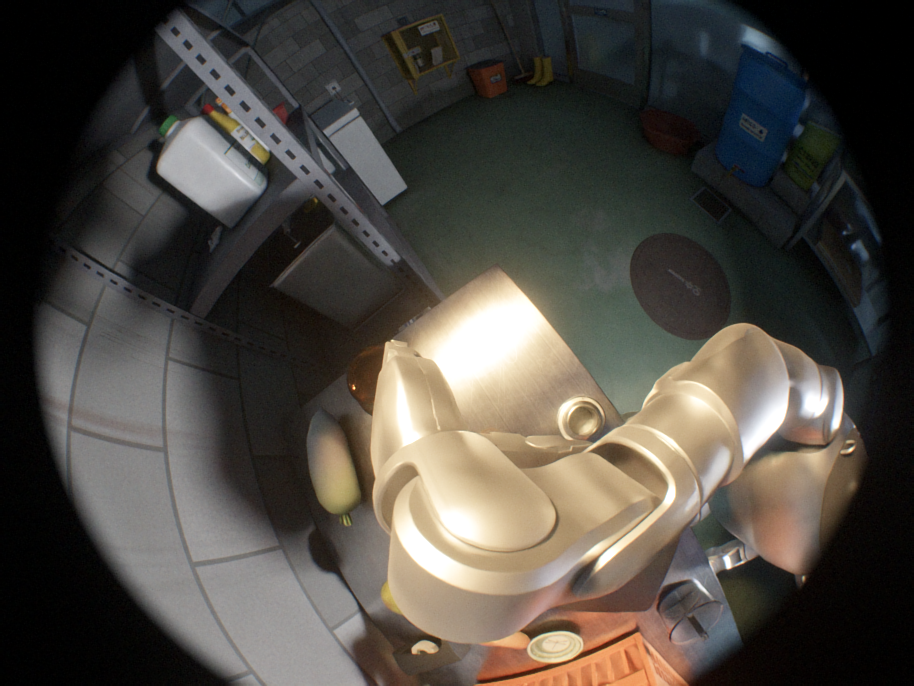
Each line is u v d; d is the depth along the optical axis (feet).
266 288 2.581
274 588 0.716
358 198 3.886
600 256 4.438
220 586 0.461
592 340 4.003
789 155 1.738
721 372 0.253
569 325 4.213
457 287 5.143
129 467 0.427
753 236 3.318
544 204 5.230
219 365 1.460
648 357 3.593
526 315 1.428
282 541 1.035
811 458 0.223
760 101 1.339
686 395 0.280
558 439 0.462
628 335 3.824
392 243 3.176
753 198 3.001
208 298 1.281
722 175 3.504
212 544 0.620
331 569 1.149
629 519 0.179
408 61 5.583
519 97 7.420
